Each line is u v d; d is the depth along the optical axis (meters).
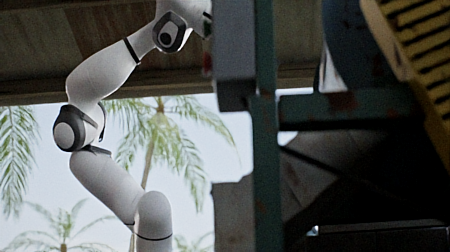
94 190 2.209
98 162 2.208
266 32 1.098
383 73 1.188
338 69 1.195
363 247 1.686
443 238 1.679
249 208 1.188
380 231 1.695
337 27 1.217
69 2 3.974
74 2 3.972
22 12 4.023
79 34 4.432
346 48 1.205
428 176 1.386
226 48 1.094
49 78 4.839
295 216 1.202
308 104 1.060
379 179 1.421
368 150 1.204
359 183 1.078
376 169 1.358
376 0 1.057
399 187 1.435
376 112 1.050
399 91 1.057
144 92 4.908
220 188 1.201
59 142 2.143
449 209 1.484
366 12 1.116
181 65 4.796
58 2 3.979
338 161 1.207
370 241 1.689
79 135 2.135
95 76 2.116
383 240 1.688
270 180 1.031
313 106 1.059
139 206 2.123
